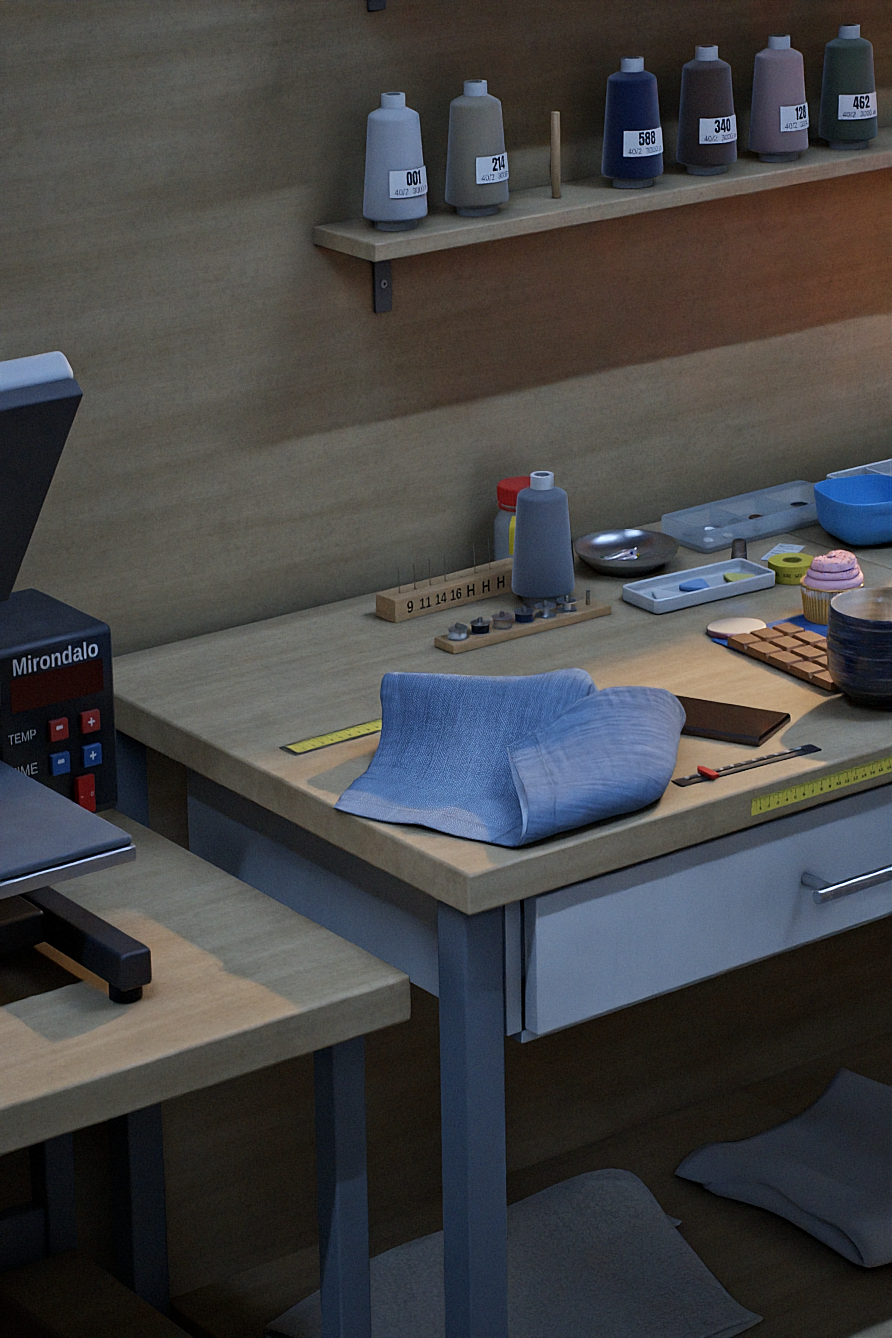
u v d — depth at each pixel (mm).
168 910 3005
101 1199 3490
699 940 3008
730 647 3338
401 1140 3707
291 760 3084
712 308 3731
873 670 3135
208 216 3333
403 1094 3696
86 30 3214
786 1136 3769
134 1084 2726
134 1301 3280
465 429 3567
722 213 3713
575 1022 2968
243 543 3433
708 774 3016
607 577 3553
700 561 3596
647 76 3519
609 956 2949
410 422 3524
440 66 3458
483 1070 2910
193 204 3320
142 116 3267
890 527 3609
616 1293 3457
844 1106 3783
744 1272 3511
